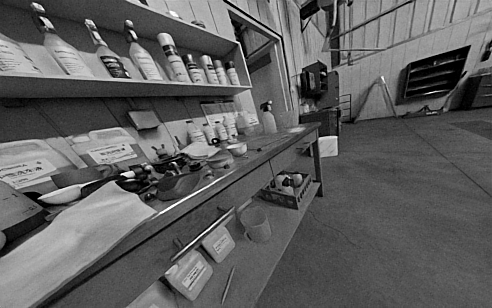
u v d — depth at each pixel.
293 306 0.536
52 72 0.471
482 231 0.647
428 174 1.121
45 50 0.459
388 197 0.973
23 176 0.365
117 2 0.469
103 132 0.506
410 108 3.372
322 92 2.465
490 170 1.018
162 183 0.250
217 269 0.590
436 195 0.902
